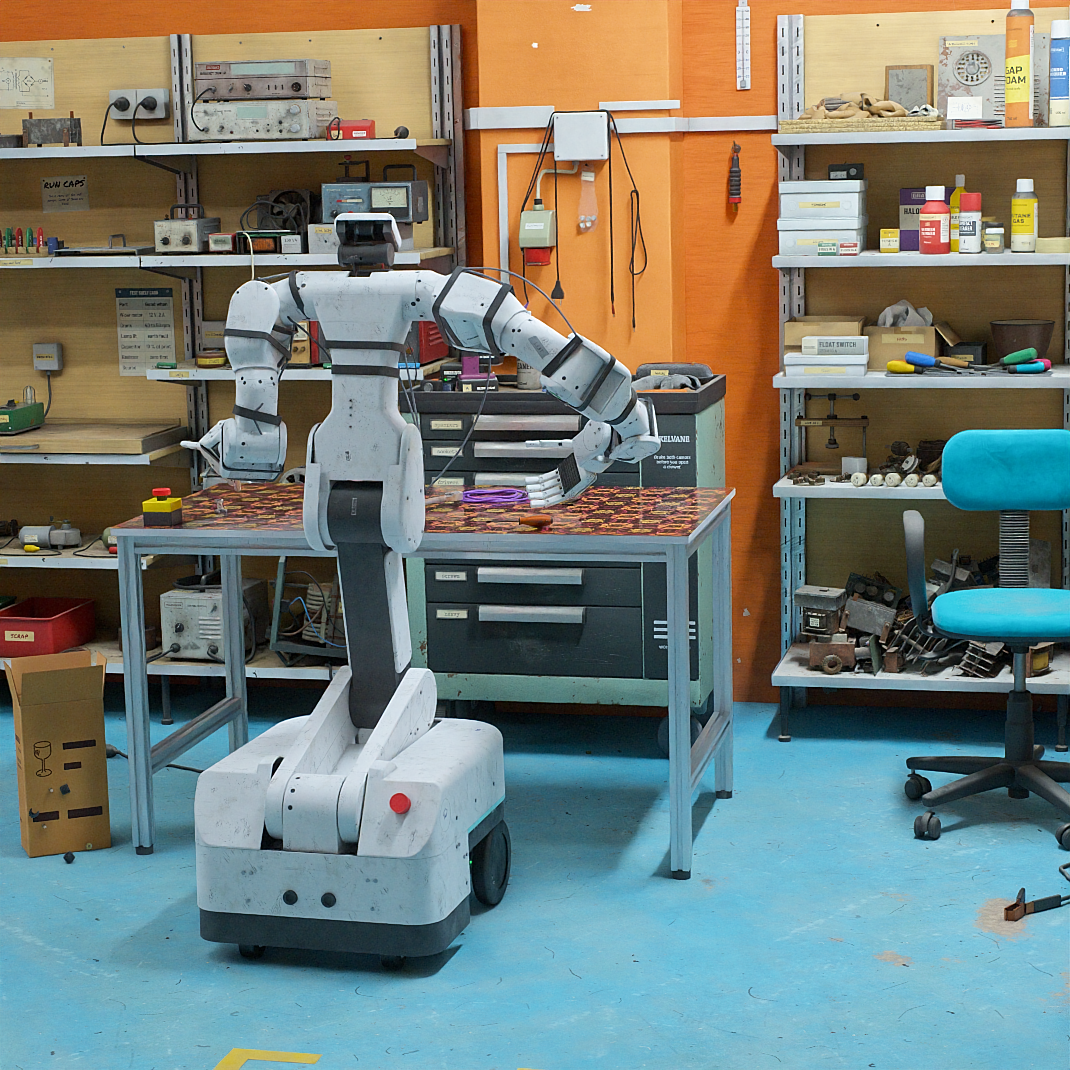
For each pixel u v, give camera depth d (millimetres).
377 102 6823
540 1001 4537
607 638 6215
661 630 6174
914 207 6386
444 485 5958
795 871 5302
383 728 4875
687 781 5219
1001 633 5427
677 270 6610
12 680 5468
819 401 6676
